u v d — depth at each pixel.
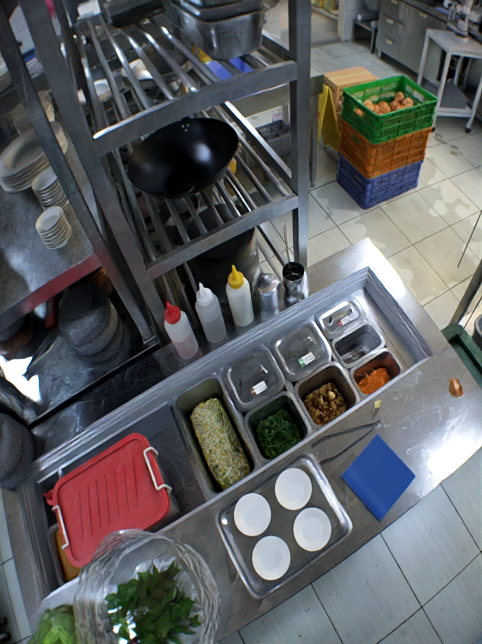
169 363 1.073
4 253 0.800
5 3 0.355
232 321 1.135
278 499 0.881
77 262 0.770
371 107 2.142
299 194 1.020
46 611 0.752
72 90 0.497
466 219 2.572
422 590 1.535
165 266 0.935
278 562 0.831
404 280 2.296
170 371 1.061
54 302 1.165
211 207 1.004
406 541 1.636
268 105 1.944
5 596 1.431
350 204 2.601
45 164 0.858
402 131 2.161
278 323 1.165
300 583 0.821
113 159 1.591
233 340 1.112
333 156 2.867
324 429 1.000
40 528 0.903
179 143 1.089
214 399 1.172
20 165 0.877
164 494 0.898
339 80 2.594
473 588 1.524
